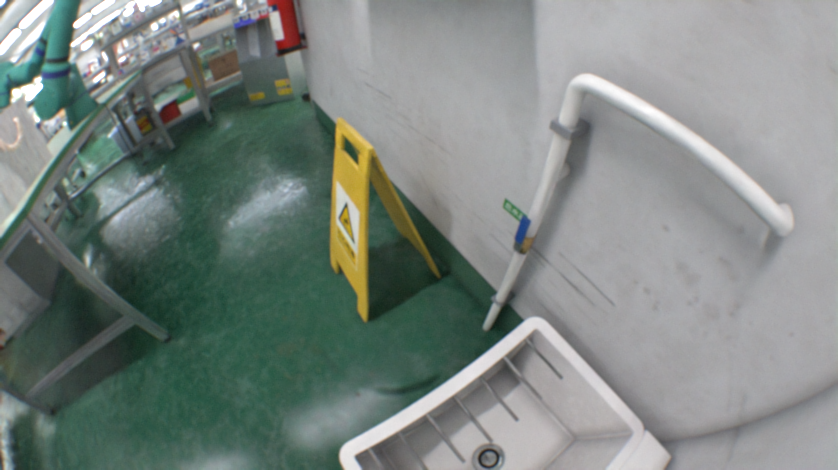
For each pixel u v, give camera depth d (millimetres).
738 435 178
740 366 208
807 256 108
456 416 664
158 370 683
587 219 421
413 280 995
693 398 297
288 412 675
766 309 169
